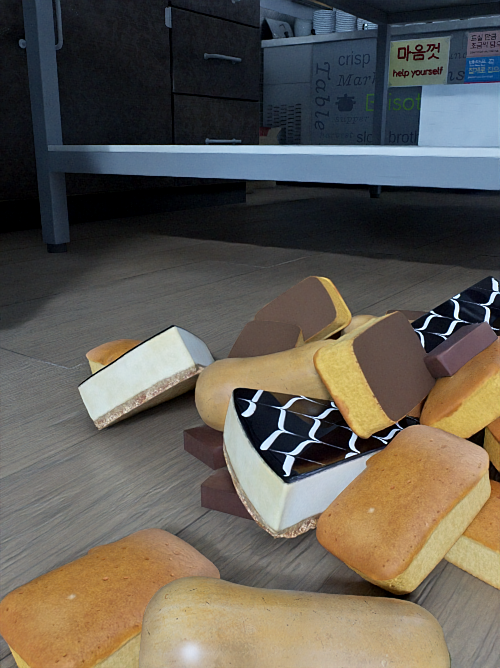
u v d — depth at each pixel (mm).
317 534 368
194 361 506
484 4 2441
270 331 653
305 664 251
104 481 462
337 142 3449
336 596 276
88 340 792
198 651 245
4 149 1620
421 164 915
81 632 276
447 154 891
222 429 493
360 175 971
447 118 1910
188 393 625
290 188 3474
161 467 483
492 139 1853
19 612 291
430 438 378
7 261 1320
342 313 671
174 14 2027
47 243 1425
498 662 300
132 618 287
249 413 420
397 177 940
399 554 327
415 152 916
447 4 2477
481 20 2873
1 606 298
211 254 1406
